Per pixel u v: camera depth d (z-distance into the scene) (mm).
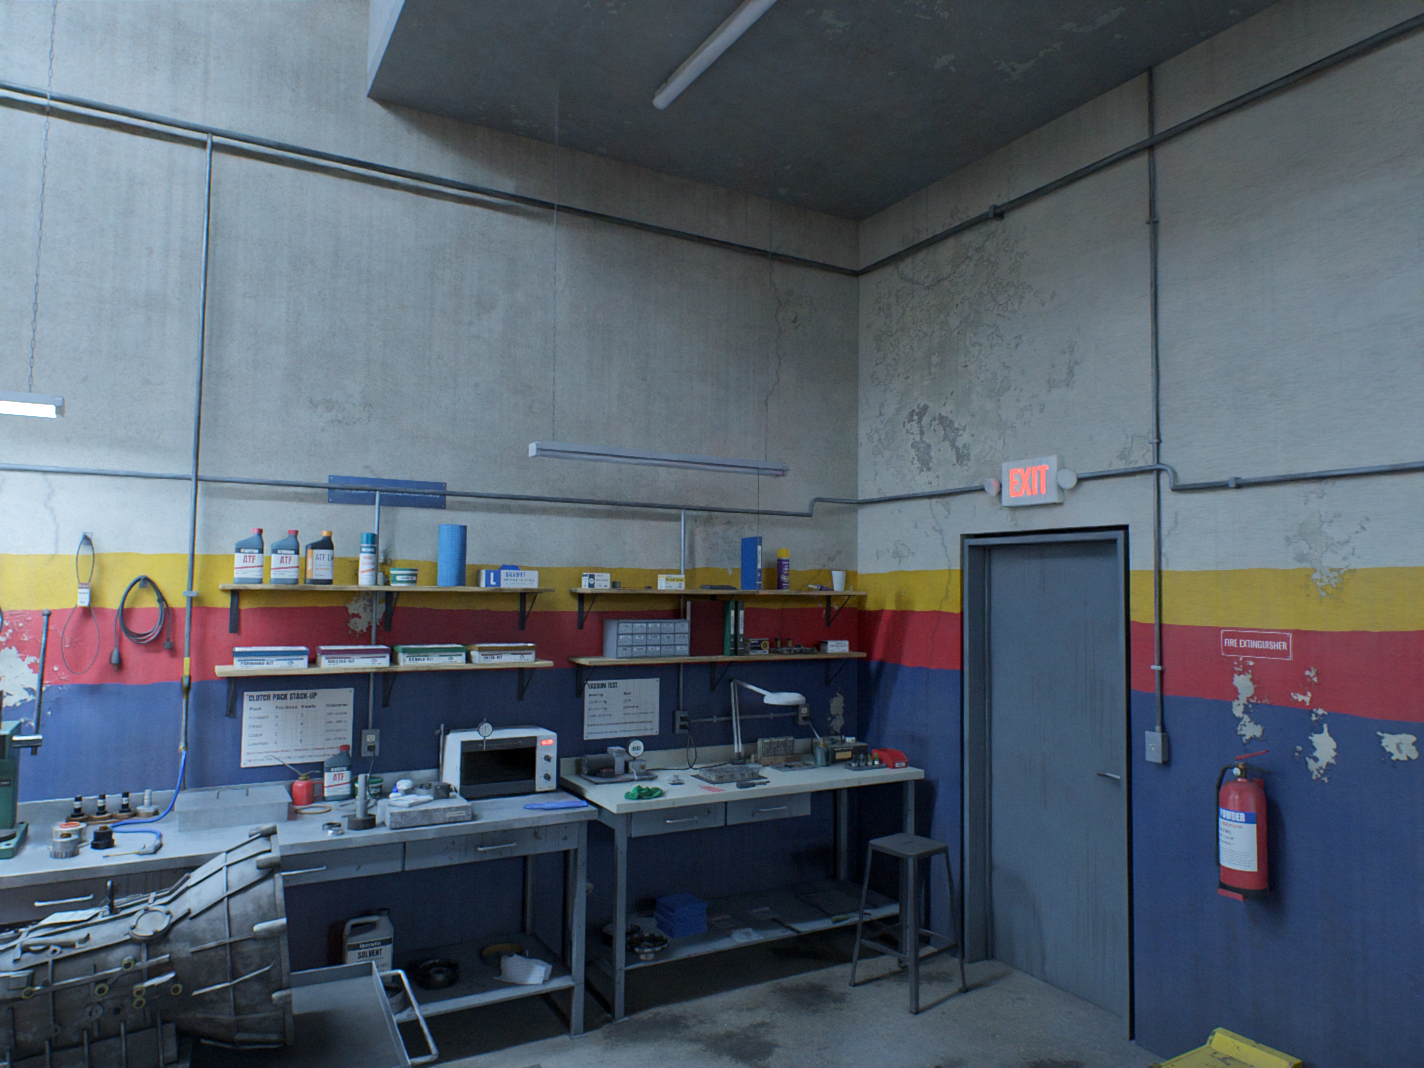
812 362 5338
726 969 4471
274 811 3543
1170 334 3765
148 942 1858
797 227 5326
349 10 4171
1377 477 3094
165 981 1839
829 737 5265
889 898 4880
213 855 3145
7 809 3239
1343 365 3198
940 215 4948
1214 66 3646
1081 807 4215
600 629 4635
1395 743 3019
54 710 3538
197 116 3857
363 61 4192
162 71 3802
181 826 3392
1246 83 3532
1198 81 3702
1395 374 3060
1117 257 3994
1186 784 3631
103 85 3700
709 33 3679
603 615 4646
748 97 4154
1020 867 4501
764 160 4763
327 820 3584
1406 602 3007
